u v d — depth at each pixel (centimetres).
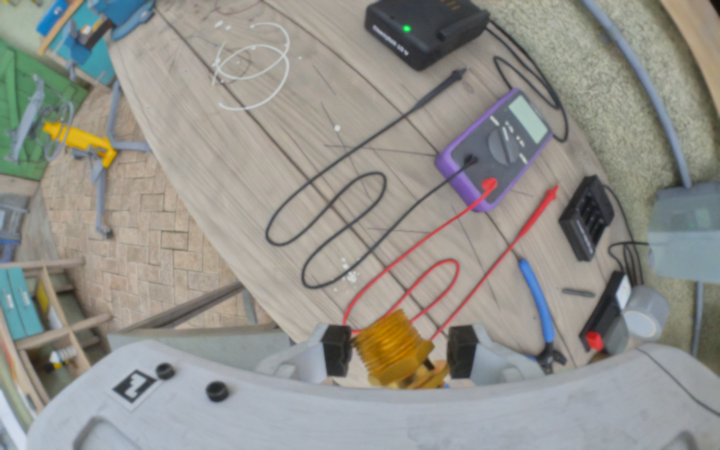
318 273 27.8
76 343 72.3
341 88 28.2
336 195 27.7
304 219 27.8
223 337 31.2
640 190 24.2
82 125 111.6
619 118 21.6
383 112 28.3
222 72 27.6
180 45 27.4
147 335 31.2
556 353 27.4
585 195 28.1
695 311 14.9
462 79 28.8
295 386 5.6
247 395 5.1
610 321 27.4
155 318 42.9
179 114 27.4
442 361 9.0
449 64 28.7
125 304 112.6
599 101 23.3
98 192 102.8
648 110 15.5
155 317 43.8
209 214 27.4
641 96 15.4
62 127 62.5
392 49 27.1
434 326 28.2
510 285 28.7
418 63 25.9
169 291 114.2
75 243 110.9
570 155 29.4
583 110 27.5
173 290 114.7
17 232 101.7
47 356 59.3
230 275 115.8
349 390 5.5
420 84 28.5
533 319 28.6
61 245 109.9
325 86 28.1
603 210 26.3
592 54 18.9
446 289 28.3
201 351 31.0
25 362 32.9
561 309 29.0
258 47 27.9
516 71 28.8
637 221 27.7
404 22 23.1
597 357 27.9
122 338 30.3
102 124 112.7
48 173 109.2
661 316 18.7
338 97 28.2
